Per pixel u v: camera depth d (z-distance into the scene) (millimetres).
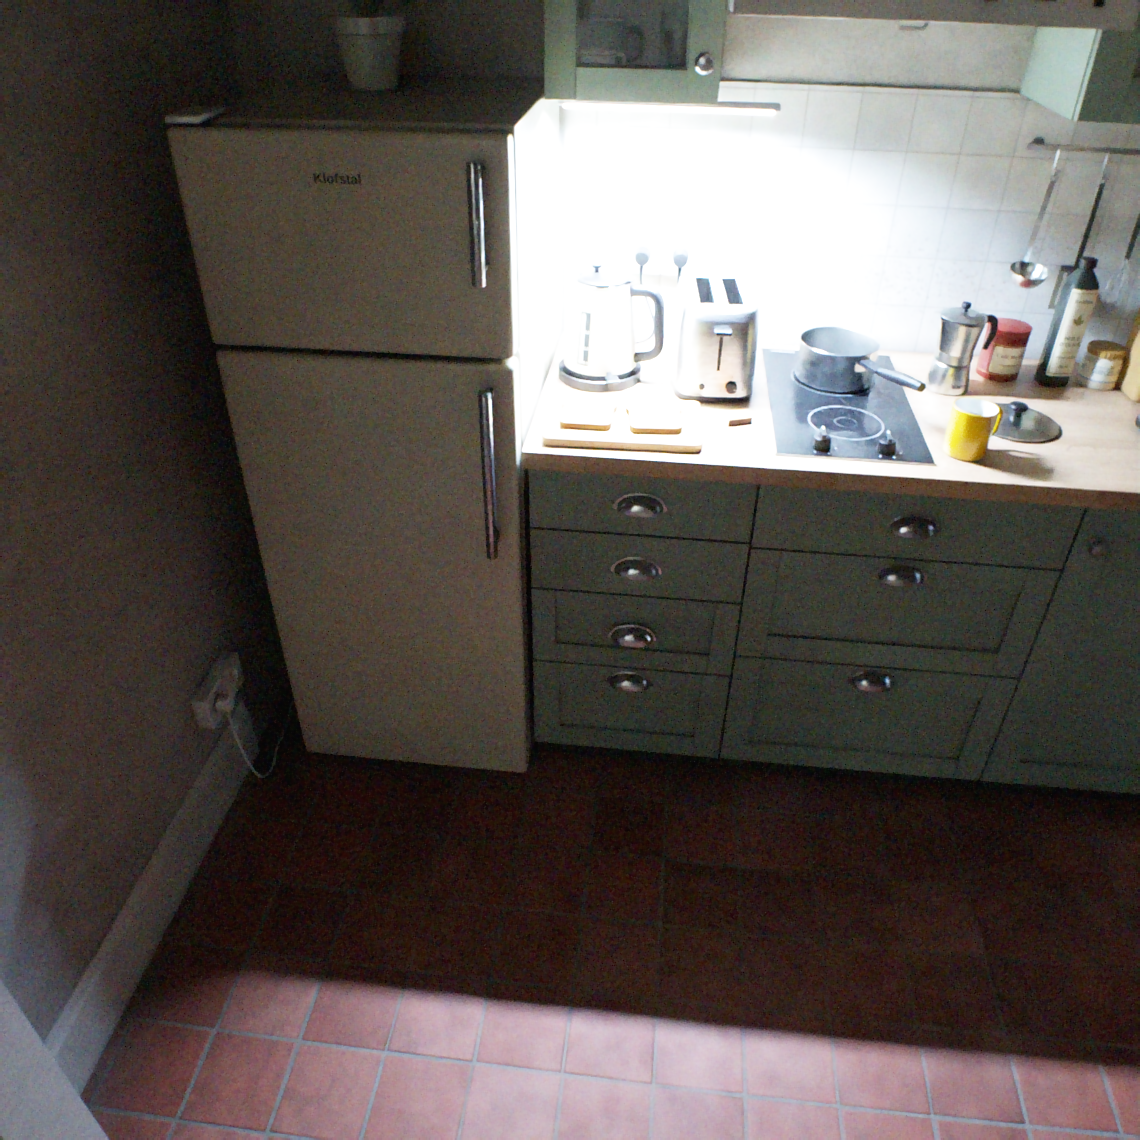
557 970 1823
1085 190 1874
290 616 1979
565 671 2047
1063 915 1929
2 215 1290
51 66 1362
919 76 1800
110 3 1488
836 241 1993
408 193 1433
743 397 1868
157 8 1622
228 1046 1687
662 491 1751
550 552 1863
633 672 2022
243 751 2090
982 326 1841
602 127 1914
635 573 1838
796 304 2084
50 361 1421
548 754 2295
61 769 1525
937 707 1995
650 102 1587
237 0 1857
